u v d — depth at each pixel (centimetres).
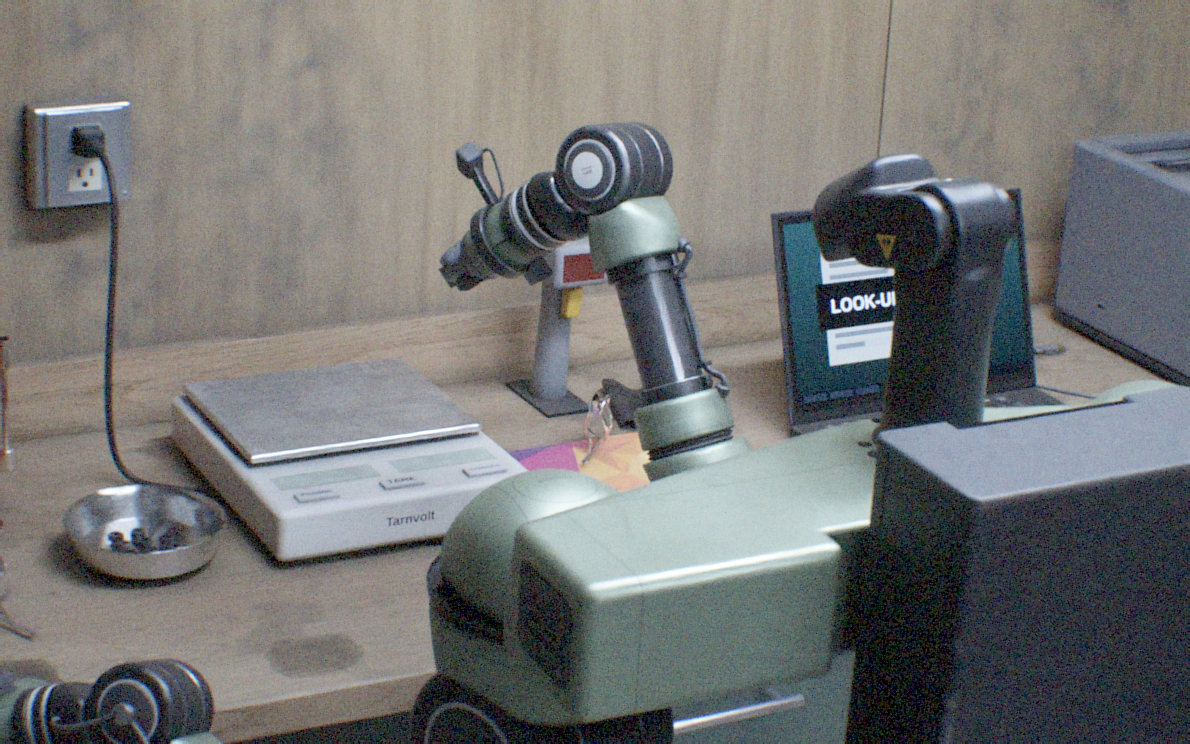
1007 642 124.7
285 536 217.9
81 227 241.9
